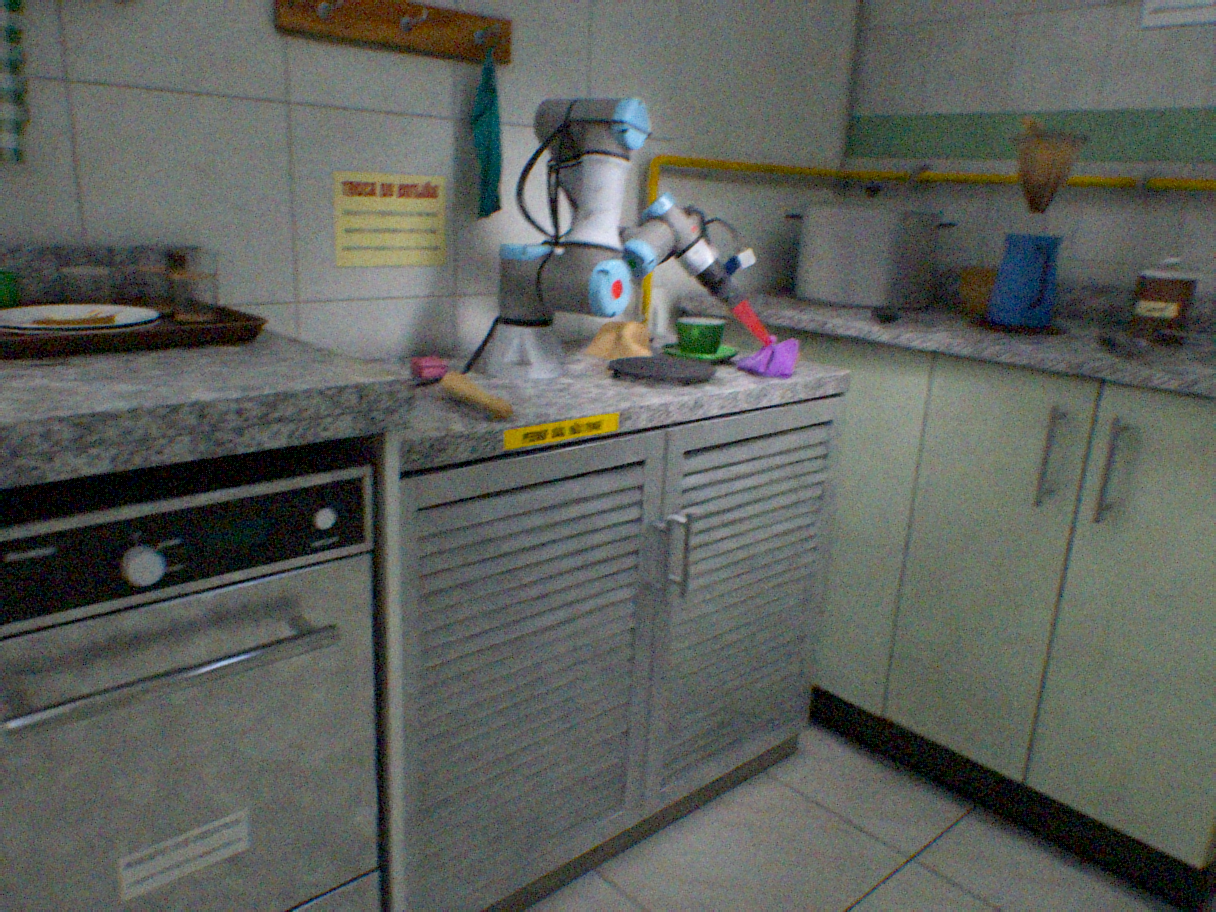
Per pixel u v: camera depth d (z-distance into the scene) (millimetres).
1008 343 1602
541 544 1326
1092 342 1665
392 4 1490
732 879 1590
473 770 1339
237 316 1227
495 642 1300
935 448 1706
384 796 1165
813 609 1837
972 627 1706
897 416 1752
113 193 1306
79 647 870
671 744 1632
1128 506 1478
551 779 1456
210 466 996
